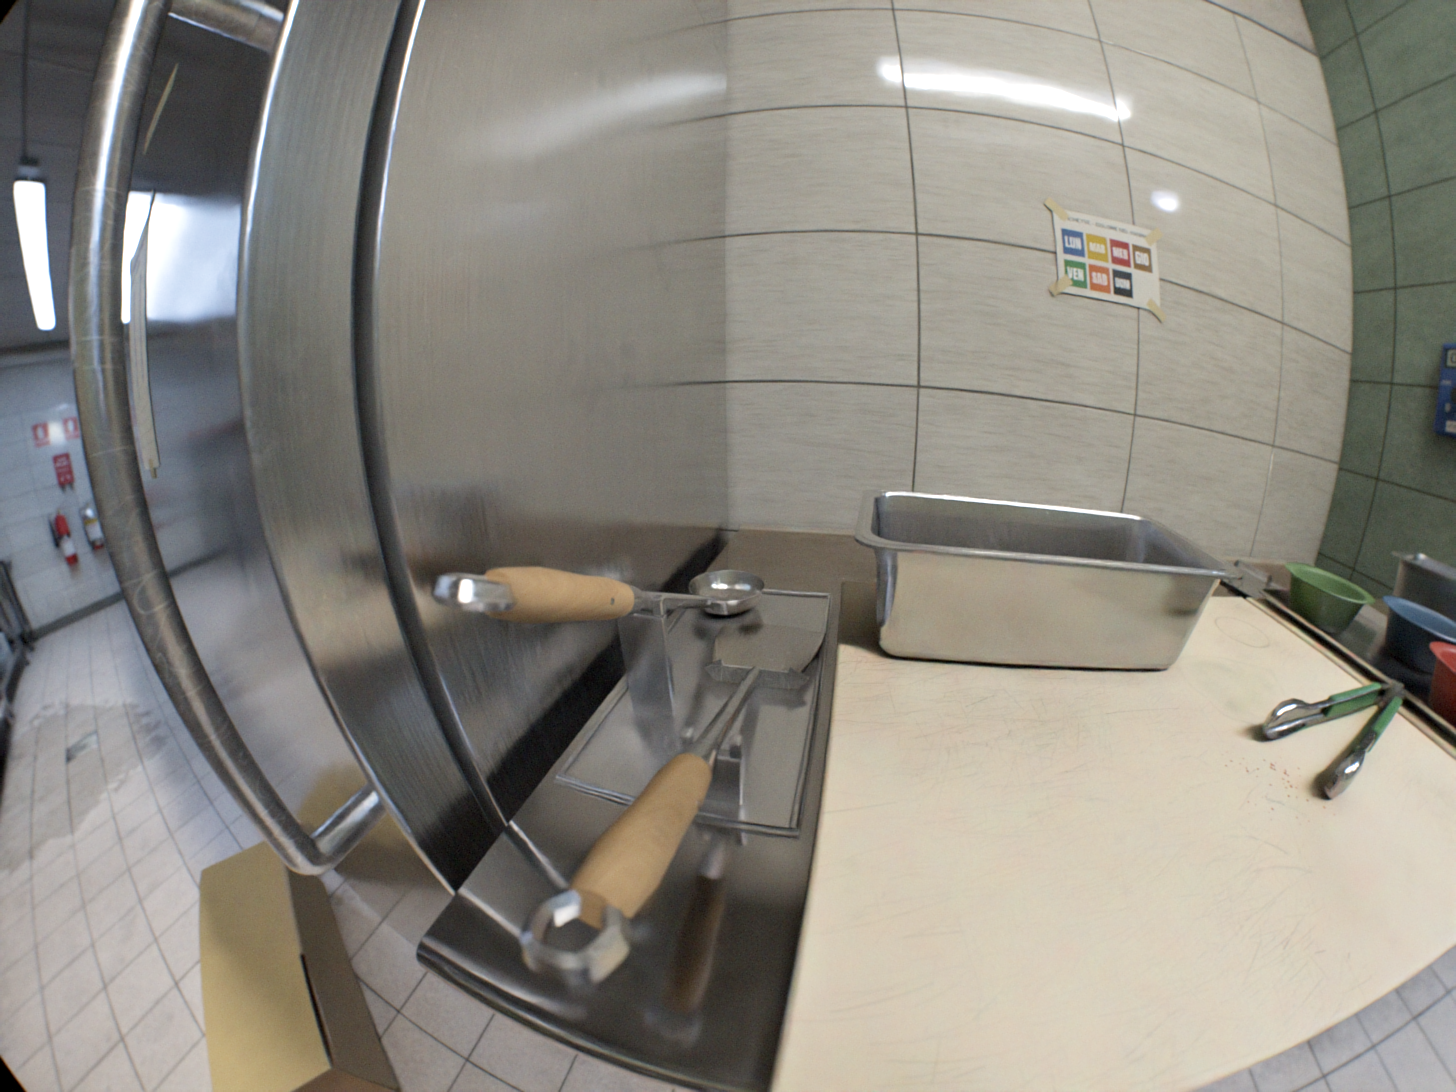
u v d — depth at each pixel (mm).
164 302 91
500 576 159
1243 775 147
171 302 89
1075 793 181
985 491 664
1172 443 553
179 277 81
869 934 130
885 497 421
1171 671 262
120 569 56
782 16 443
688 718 307
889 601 307
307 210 86
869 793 207
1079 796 178
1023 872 145
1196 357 493
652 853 120
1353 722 133
